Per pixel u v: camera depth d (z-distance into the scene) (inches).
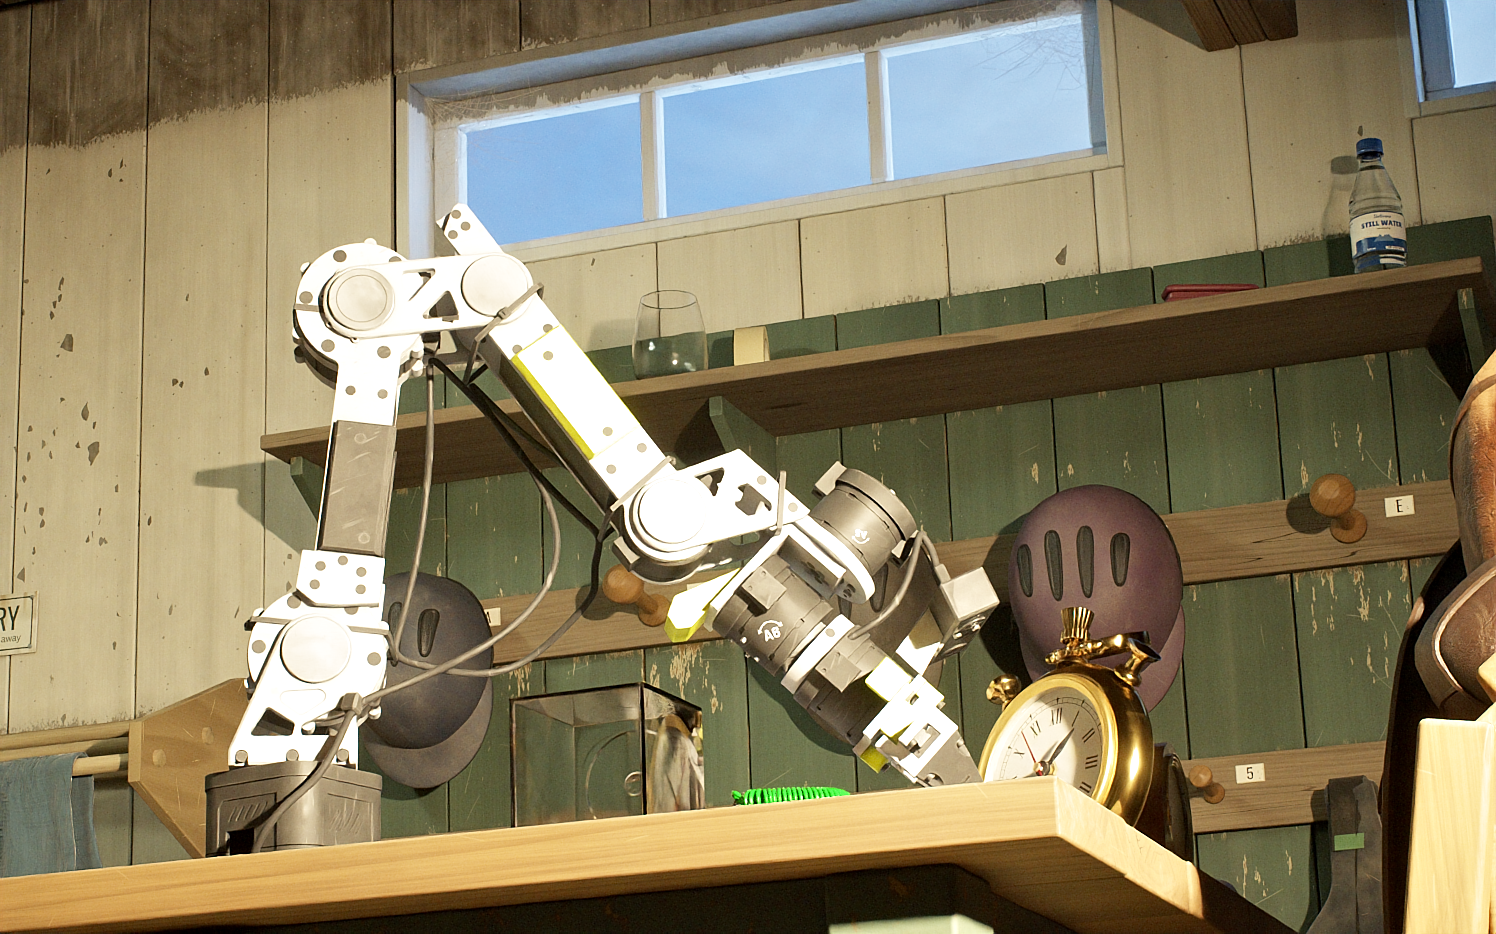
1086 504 145.48
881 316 160.26
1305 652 147.95
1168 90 158.69
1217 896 70.36
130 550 173.50
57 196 181.57
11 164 183.37
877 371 150.56
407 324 76.78
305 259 174.39
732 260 164.93
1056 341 147.05
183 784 154.58
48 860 152.75
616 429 76.62
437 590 157.84
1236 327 145.93
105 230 179.74
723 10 169.06
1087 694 74.34
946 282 160.30
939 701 76.04
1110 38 160.48
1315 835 145.56
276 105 177.78
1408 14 155.13
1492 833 54.68
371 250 77.54
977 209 160.69
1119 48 160.26
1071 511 145.31
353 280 76.85
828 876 60.52
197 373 174.99
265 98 178.22
